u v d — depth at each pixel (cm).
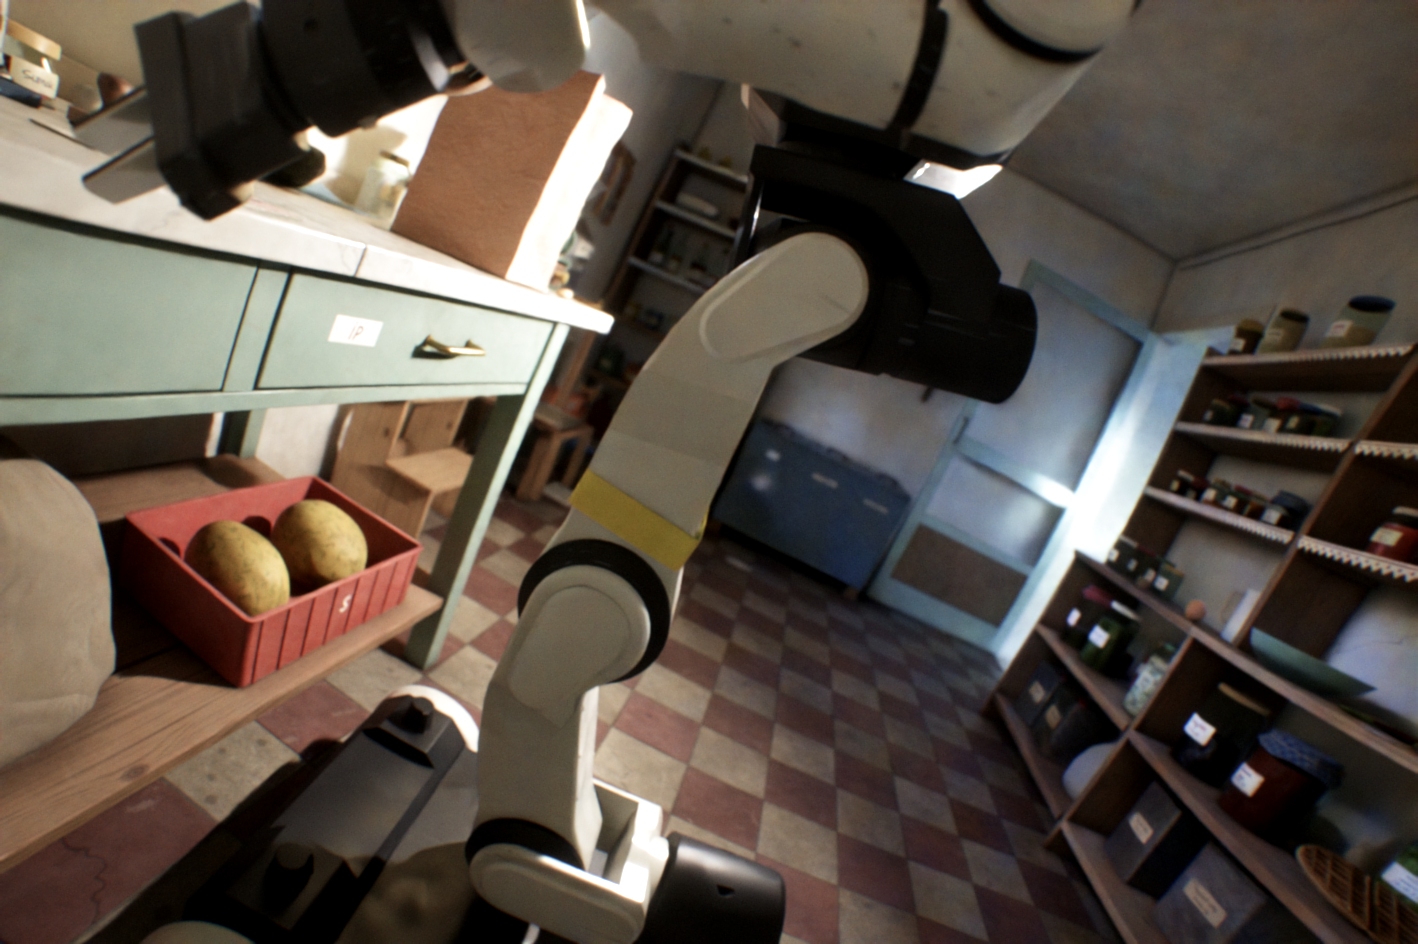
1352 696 117.8
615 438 57.7
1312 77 160.8
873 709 215.4
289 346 57.9
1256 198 222.1
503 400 123.4
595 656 55.7
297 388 62.7
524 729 60.6
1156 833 133.7
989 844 154.3
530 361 117.7
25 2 70.1
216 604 76.1
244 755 86.9
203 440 133.3
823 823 141.0
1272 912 107.3
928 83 26.4
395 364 77.7
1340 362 153.0
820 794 152.9
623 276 352.4
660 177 345.4
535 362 120.1
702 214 344.2
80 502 57.4
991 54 24.9
